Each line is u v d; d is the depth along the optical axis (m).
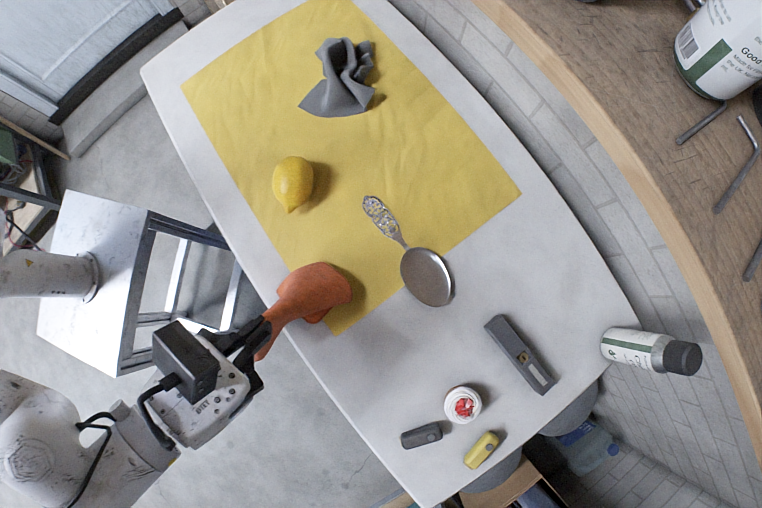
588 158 0.521
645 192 0.178
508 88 0.593
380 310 0.576
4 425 0.157
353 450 1.247
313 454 1.243
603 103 0.174
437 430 0.523
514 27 0.188
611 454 0.953
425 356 0.568
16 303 1.297
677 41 0.164
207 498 1.211
